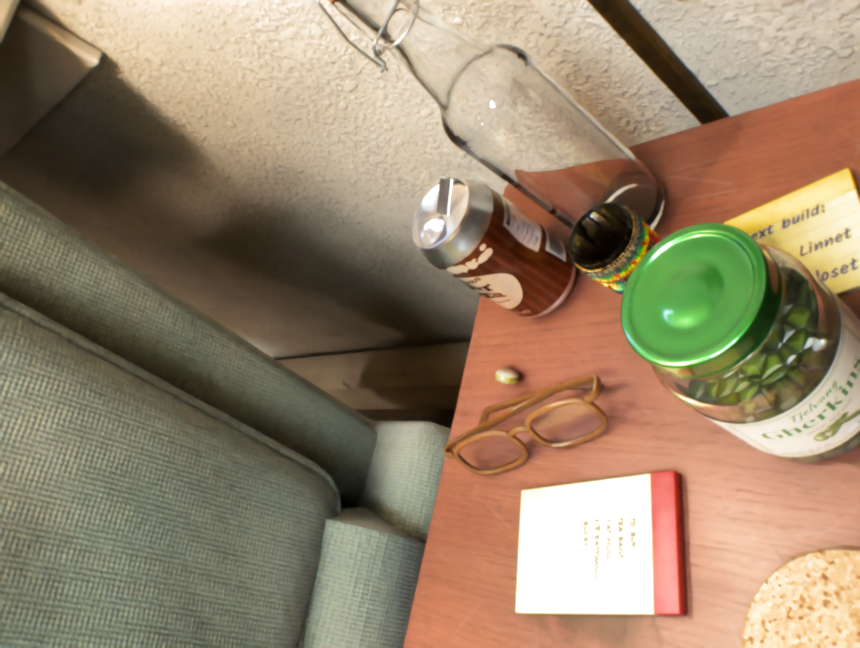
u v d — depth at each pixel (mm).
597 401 521
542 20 527
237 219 983
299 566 582
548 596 481
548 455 534
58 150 908
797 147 481
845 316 350
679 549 433
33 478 463
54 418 477
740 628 400
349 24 576
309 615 587
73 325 536
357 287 1123
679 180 540
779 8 471
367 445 699
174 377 582
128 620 481
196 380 593
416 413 1570
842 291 421
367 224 907
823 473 399
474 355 628
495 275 533
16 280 513
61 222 564
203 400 597
